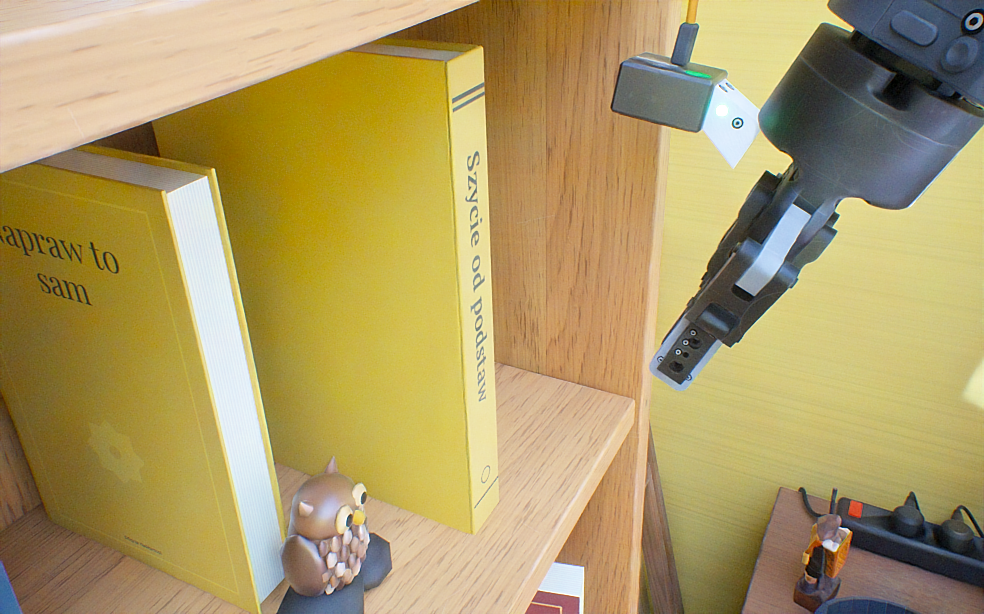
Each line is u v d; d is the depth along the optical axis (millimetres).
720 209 1132
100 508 423
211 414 340
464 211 352
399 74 330
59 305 357
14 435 451
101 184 307
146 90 154
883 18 315
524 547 427
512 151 497
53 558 435
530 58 465
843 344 1137
